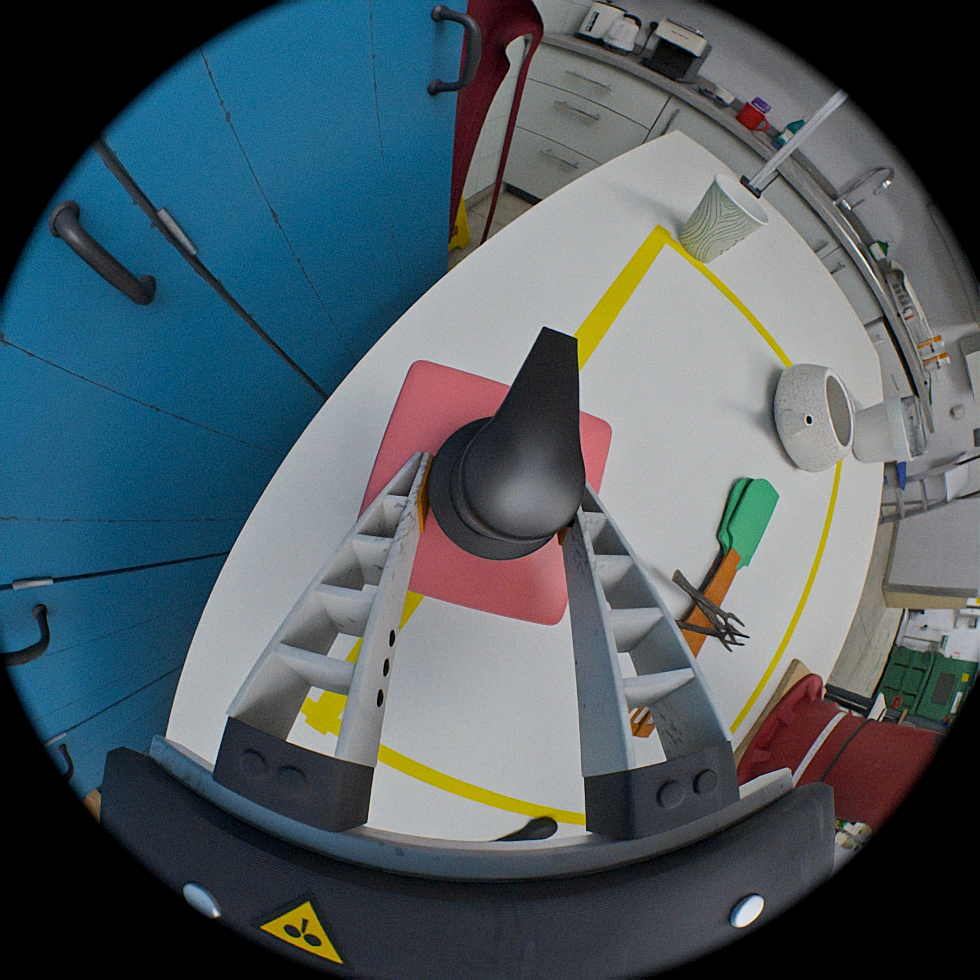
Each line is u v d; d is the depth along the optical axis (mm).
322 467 221
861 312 499
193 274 132
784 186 406
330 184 177
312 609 52
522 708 222
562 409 54
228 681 189
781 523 272
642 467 252
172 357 159
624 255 275
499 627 227
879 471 340
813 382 216
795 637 267
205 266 137
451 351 241
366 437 227
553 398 54
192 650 186
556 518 52
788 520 275
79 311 56
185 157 56
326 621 57
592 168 819
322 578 55
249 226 146
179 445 215
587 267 266
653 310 271
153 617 249
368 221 256
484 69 201
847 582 294
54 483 76
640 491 250
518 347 248
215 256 139
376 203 242
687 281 284
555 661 229
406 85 124
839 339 349
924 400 397
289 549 212
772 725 228
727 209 197
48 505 72
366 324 410
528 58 166
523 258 258
